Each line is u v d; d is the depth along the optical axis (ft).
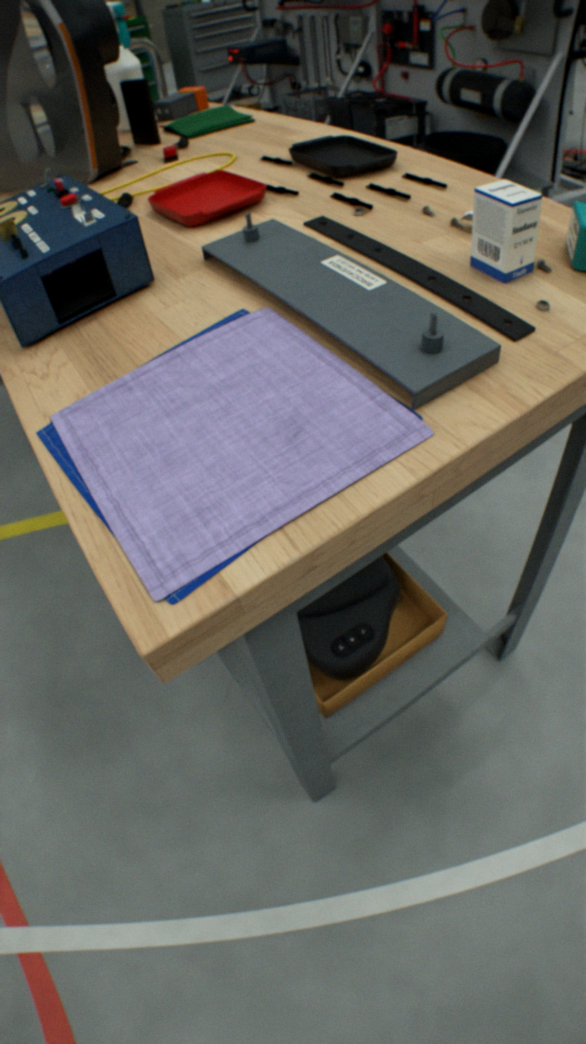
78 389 1.544
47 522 5.044
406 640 3.325
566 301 1.582
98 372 1.580
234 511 1.212
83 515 1.262
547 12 5.299
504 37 5.709
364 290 1.582
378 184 2.217
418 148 7.623
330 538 1.164
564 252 1.770
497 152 7.059
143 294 1.820
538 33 5.507
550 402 1.366
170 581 1.125
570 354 1.429
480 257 1.670
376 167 2.304
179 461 1.316
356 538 1.222
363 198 2.127
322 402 1.382
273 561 1.138
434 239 1.860
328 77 8.988
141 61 12.045
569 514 2.644
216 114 3.205
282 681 1.894
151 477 1.296
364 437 1.300
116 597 1.124
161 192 2.267
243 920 3.001
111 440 1.387
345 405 1.368
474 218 1.589
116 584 1.143
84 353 1.651
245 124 3.096
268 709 2.230
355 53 7.998
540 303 1.547
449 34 6.030
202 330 1.632
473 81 6.153
